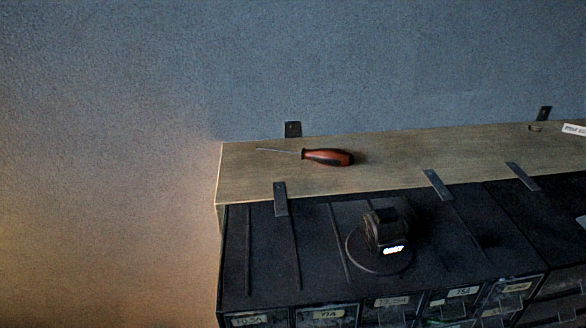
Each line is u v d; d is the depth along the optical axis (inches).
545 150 20.43
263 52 19.05
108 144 21.11
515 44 20.31
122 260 26.98
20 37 16.86
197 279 29.18
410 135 22.15
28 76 18.08
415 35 19.43
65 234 24.84
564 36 20.27
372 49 19.63
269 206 16.76
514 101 22.64
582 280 14.78
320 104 21.22
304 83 20.34
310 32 18.72
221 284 13.12
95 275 27.68
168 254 27.11
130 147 21.41
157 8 17.12
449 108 22.40
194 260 27.80
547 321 16.15
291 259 14.06
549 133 22.15
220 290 12.89
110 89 19.18
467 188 17.59
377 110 21.90
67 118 19.80
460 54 20.35
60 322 31.08
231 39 18.46
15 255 25.56
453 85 21.48
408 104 21.91
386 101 21.61
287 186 18.03
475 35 19.76
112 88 19.16
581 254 13.63
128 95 19.52
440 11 18.78
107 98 19.45
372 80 20.71
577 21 19.76
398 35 19.33
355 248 14.23
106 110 19.85
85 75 18.54
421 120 22.69
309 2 17.84
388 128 22.76
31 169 21.41
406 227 13.70
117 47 17.94
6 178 21.55
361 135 22.27
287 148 21.13
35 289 28.06
